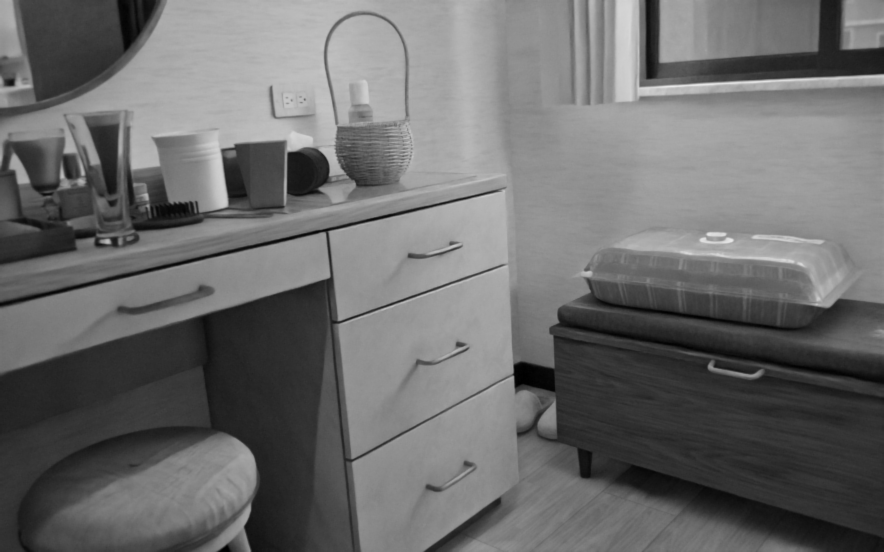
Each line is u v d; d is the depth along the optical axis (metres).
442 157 2.161
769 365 1.528
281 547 1.596
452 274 1.531
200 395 1.654
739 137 1.937
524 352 2.550
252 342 1.497
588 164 2.234
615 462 2.016
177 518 1.050
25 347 0.933
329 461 1.415
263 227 1.174
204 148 1.300
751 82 1.855
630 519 1.754
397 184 1.544
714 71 2.013
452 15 2.129
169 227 1.190
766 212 1.934
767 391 1.544
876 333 1.517
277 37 1.704
